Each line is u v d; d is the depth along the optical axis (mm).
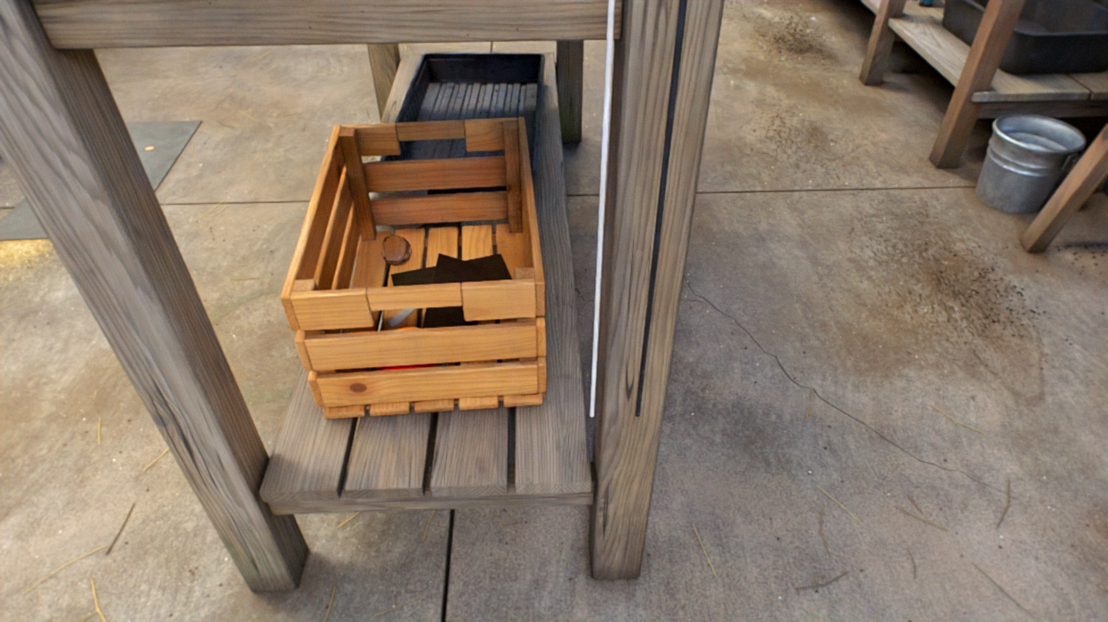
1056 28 1888
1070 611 921
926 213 1623
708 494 1057
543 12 480
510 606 929
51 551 991
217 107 2054
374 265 1100
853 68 2248
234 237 1562
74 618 919
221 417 729
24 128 506
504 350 825
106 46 485
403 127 1048
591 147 1865
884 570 965
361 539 1003
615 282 617
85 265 586
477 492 816
